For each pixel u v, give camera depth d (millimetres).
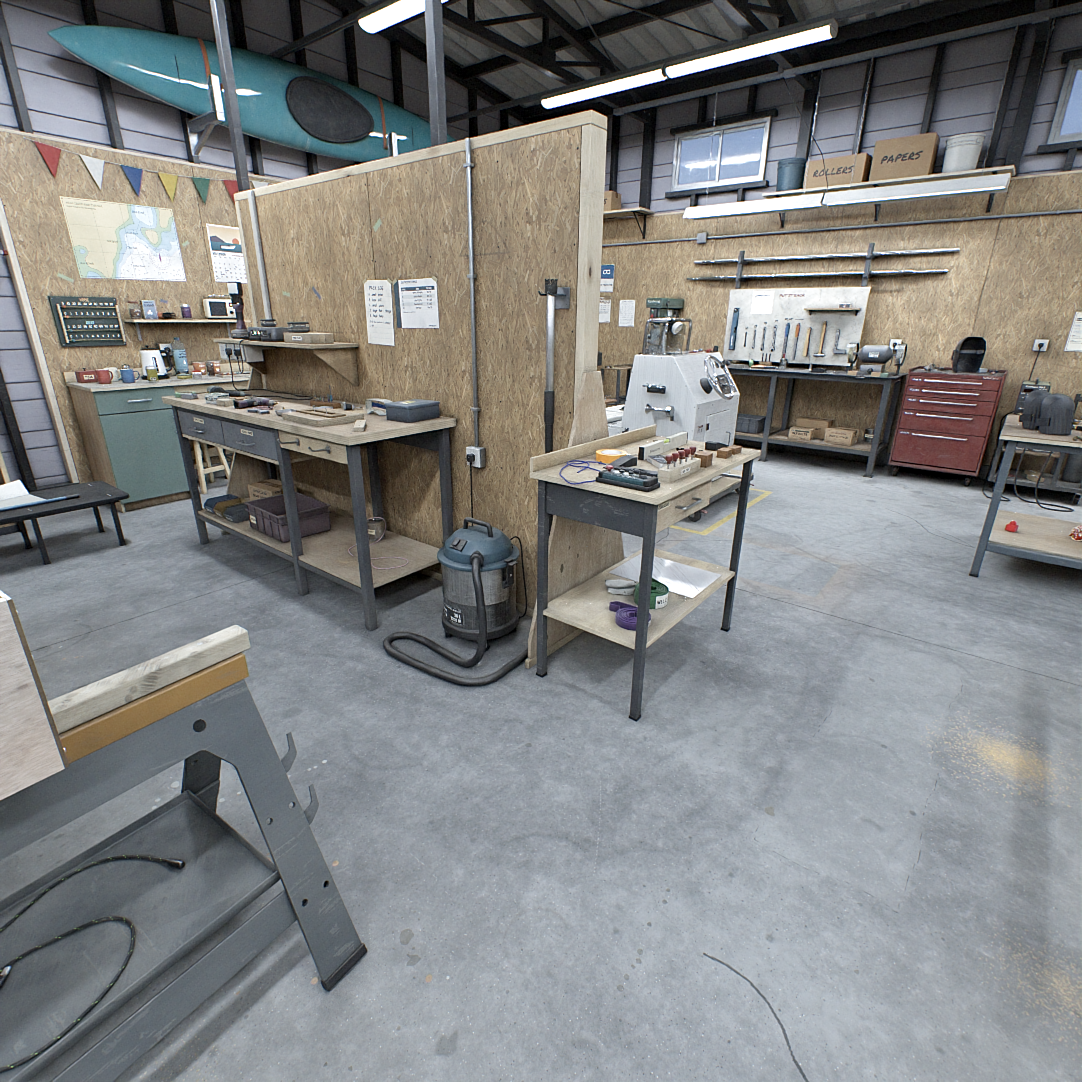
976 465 4958
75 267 4108
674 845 1618
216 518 3484
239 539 3772
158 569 3322
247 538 3260
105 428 4025
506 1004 1241
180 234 4550
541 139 2119
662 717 2134
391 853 1586
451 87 6238
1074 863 1575
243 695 1262
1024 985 1285
